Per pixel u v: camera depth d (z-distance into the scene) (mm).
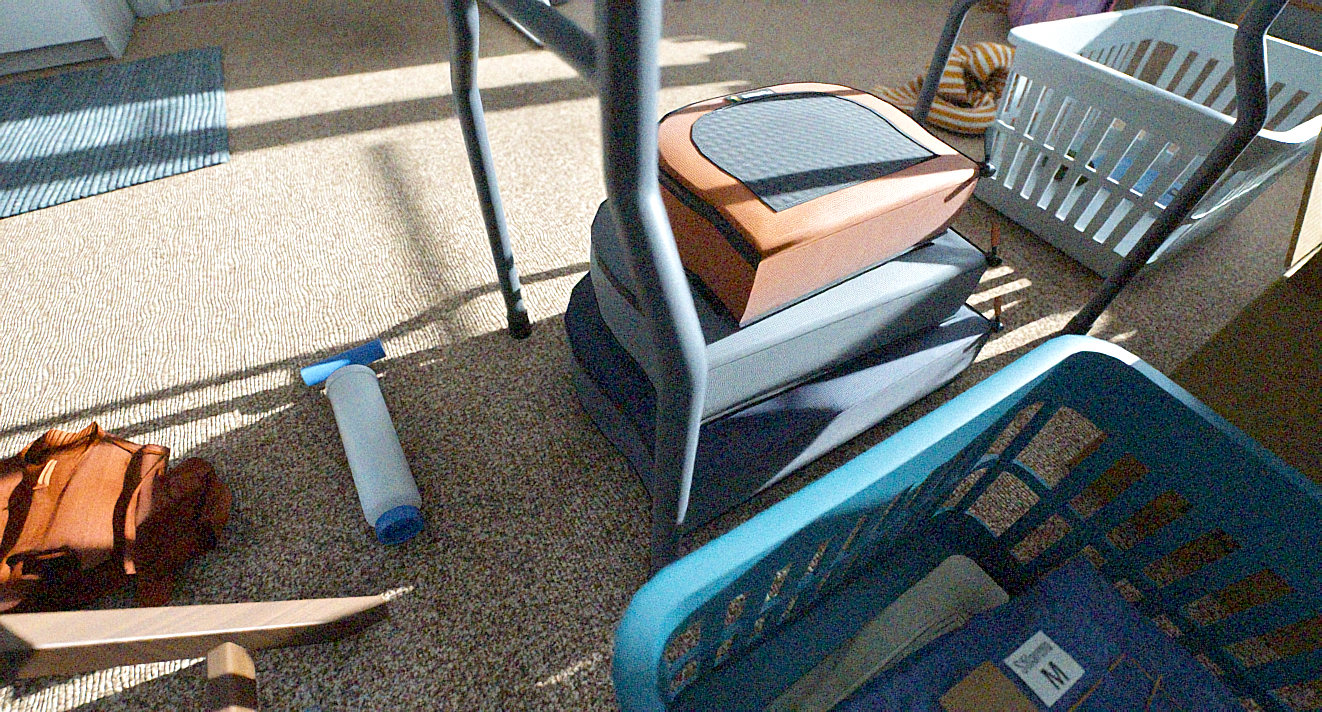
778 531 237
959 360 559
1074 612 298
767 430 450
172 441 532
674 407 243
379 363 613
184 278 699
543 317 672
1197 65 891
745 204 356
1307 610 269
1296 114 805
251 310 663
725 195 361
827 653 422
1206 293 761
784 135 413
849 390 481
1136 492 332
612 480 526
